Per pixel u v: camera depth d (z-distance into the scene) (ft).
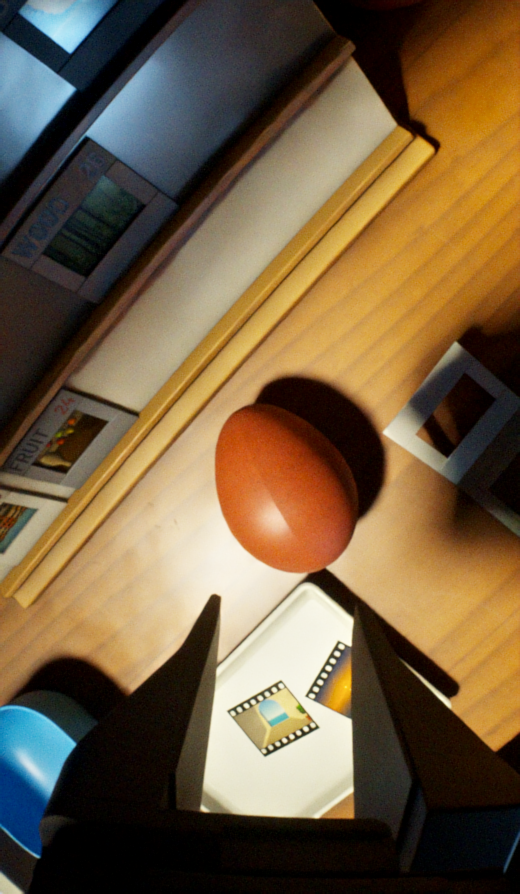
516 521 0.986
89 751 0.366
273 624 1.066
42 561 1.119
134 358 0.940
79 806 0.321
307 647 1.069
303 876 0.297
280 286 0.988
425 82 0.948
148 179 0.748
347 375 1.021
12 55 0.553
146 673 1.145
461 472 0.992
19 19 0.525
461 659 1.030
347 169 0.915
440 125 0.952
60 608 1.167
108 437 1.011
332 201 0.930
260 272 0.966
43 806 1.180
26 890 1.068
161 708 0.416
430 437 1.006
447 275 0.976
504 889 0.298
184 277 0.889
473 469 0.992
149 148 0.719
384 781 0.421
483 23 0.918
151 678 0.448
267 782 1.112
